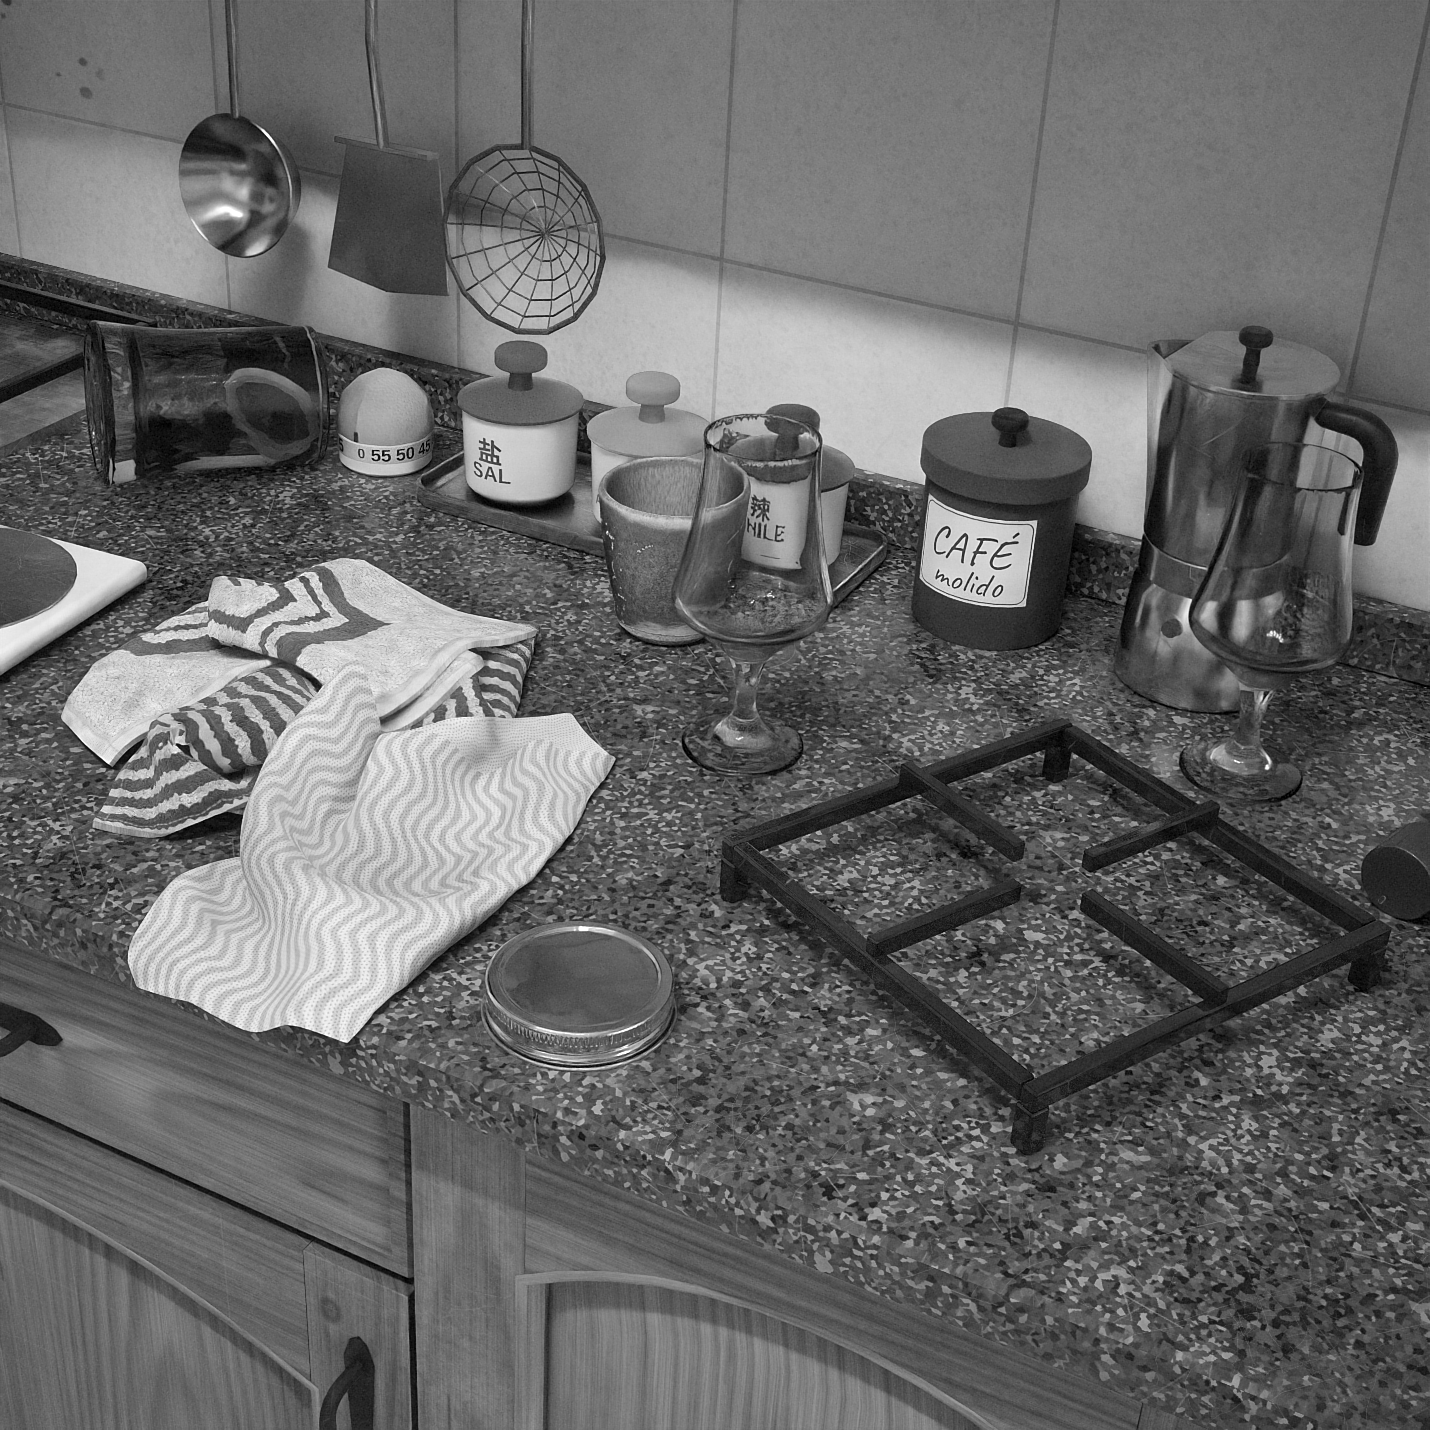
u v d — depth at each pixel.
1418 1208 0.879
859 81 1.283
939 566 1.260
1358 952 0.982
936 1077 0.935
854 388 1.375
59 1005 1.071
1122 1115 0.919
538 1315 1.011
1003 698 1.224
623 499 1.263
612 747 1.157
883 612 1.307
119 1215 1.127
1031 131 1.248
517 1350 1.018
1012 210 1.274
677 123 1.352
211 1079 1.039
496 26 1.382
